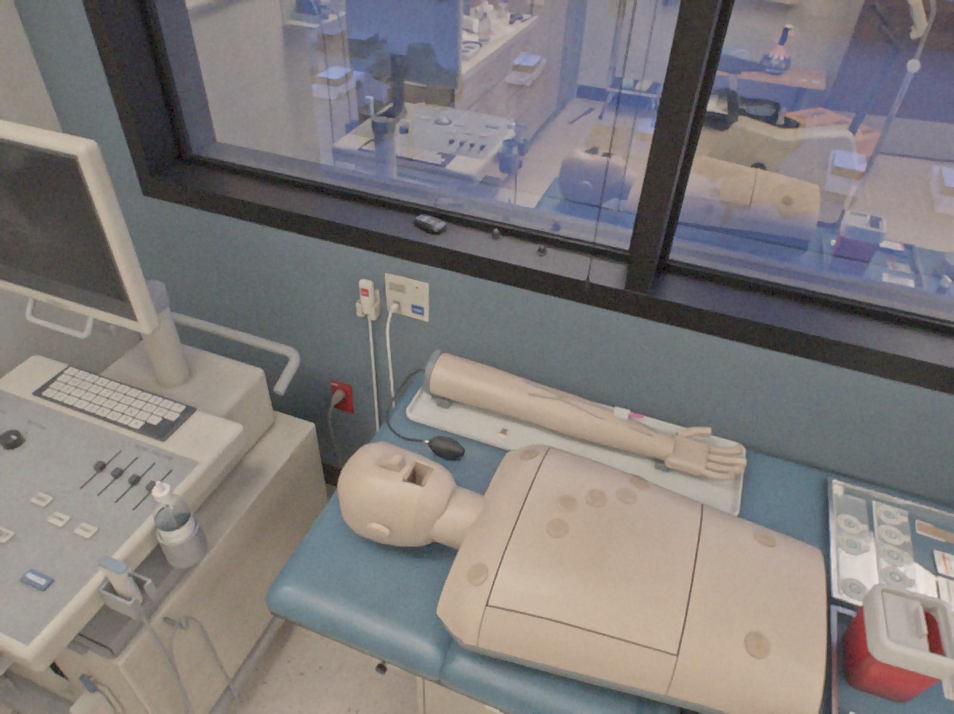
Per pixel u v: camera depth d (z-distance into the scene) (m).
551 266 1.474
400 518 1.094
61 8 1.521
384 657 1.091
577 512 1.032
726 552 0.993
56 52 1.605
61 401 1.364
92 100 1.655
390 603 1.123
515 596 0.955
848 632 1.070
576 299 1.472
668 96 1.150
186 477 1.234
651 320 1.438
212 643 1.488
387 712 1.744
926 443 1.370
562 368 1.612
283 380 1.587
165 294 1.381
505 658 0.988
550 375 1.640
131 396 1.381
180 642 1.368
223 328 1.680
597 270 1.468
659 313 1.415
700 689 0.902
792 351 1.353
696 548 1.022
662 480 1.337
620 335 1.491
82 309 1.170
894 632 0.958
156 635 1.184
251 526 1.514
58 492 1.198
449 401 1.459
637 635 0.917
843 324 1.344
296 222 1.641
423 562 1.183
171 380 1.490
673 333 1.437
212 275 1.885
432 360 1.424
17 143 0.969
